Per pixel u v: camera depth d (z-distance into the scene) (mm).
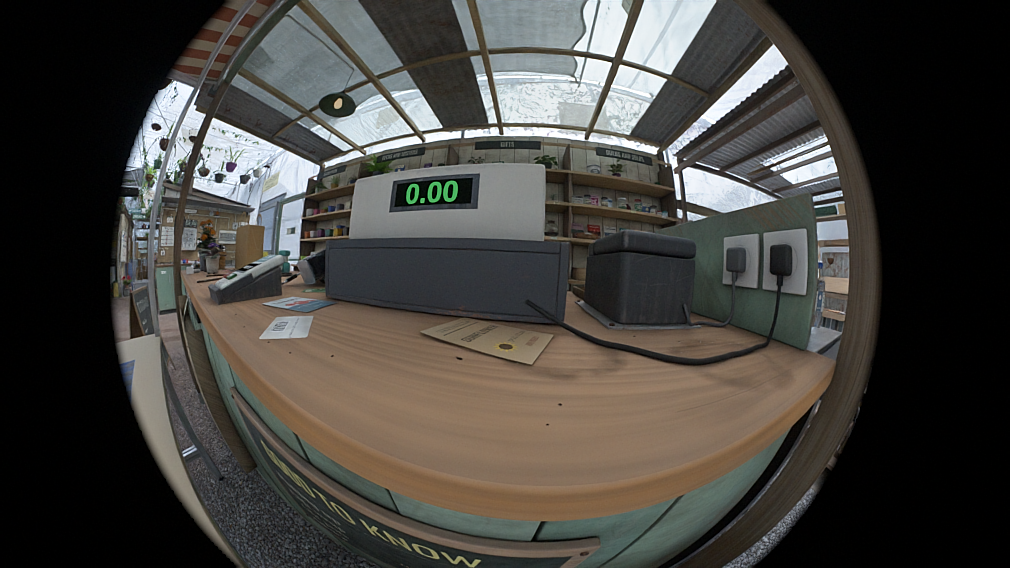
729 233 231
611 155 1594
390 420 80
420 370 135
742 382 79
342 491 103
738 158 1218
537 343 196
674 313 243
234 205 2193
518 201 290
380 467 59
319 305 255
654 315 248
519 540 89
